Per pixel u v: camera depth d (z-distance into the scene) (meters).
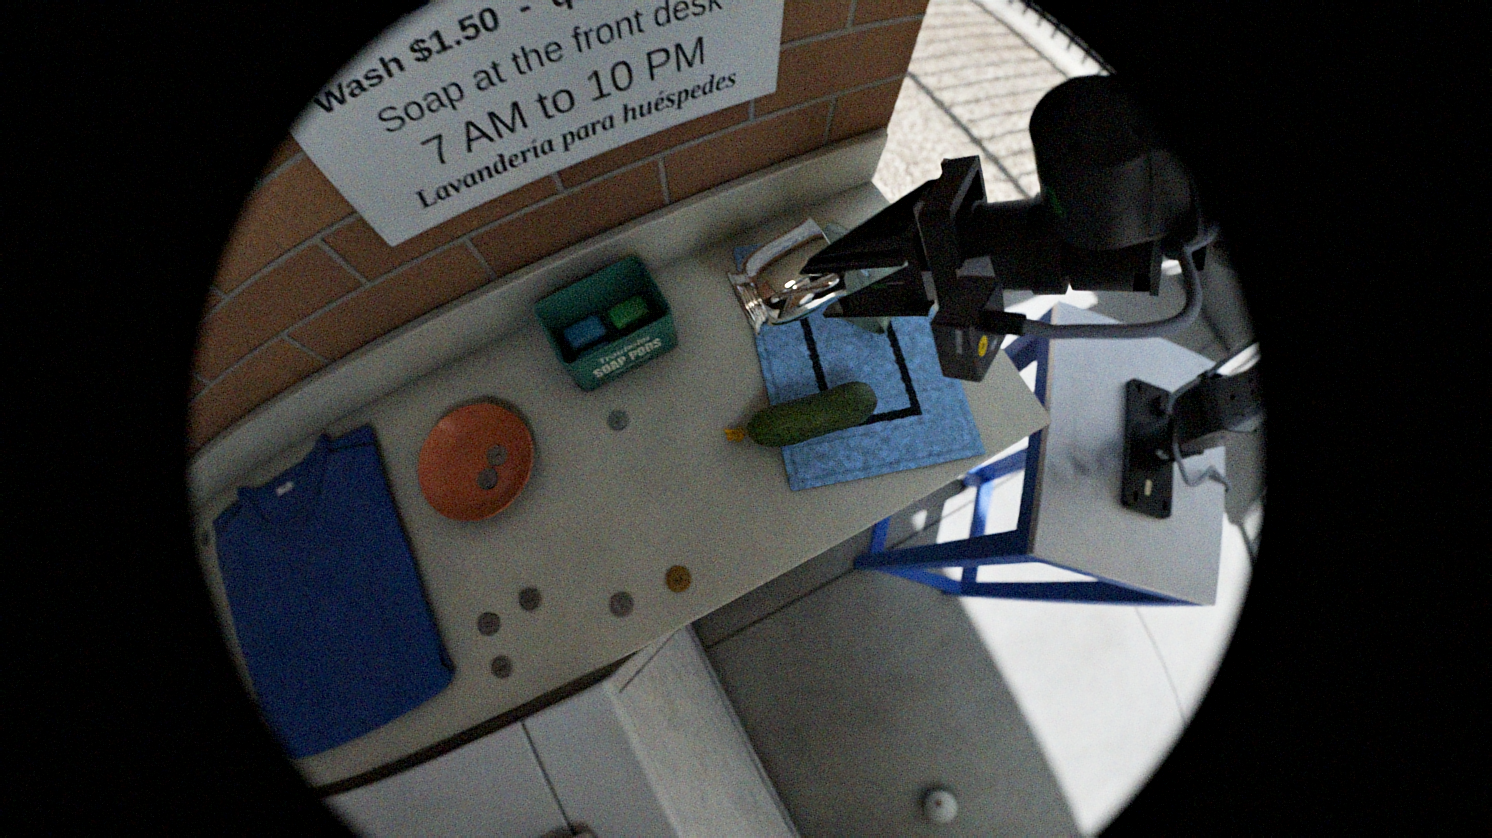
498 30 0.279
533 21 0.285
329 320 0.426
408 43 0.253
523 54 0.304
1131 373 0.599
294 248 0.341
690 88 0.396
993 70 1.964
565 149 0.395
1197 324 1.587
